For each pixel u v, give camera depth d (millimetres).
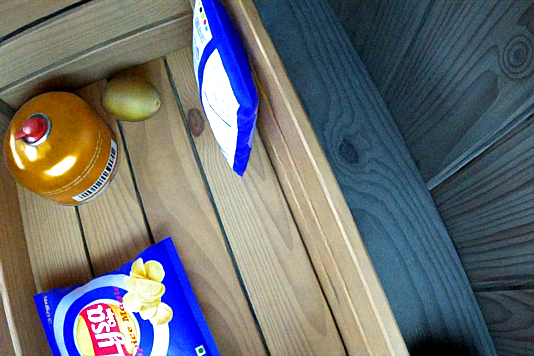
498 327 352
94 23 360
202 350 336
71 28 352
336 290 299
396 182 412
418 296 380
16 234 384
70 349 326
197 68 322
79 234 396
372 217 403
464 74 283
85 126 349
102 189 403
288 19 473
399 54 370
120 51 414
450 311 374
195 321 347
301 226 369
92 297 336
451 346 365
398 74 388
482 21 238
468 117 299
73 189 365
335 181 216
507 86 240
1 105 391
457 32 270
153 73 444
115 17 364
